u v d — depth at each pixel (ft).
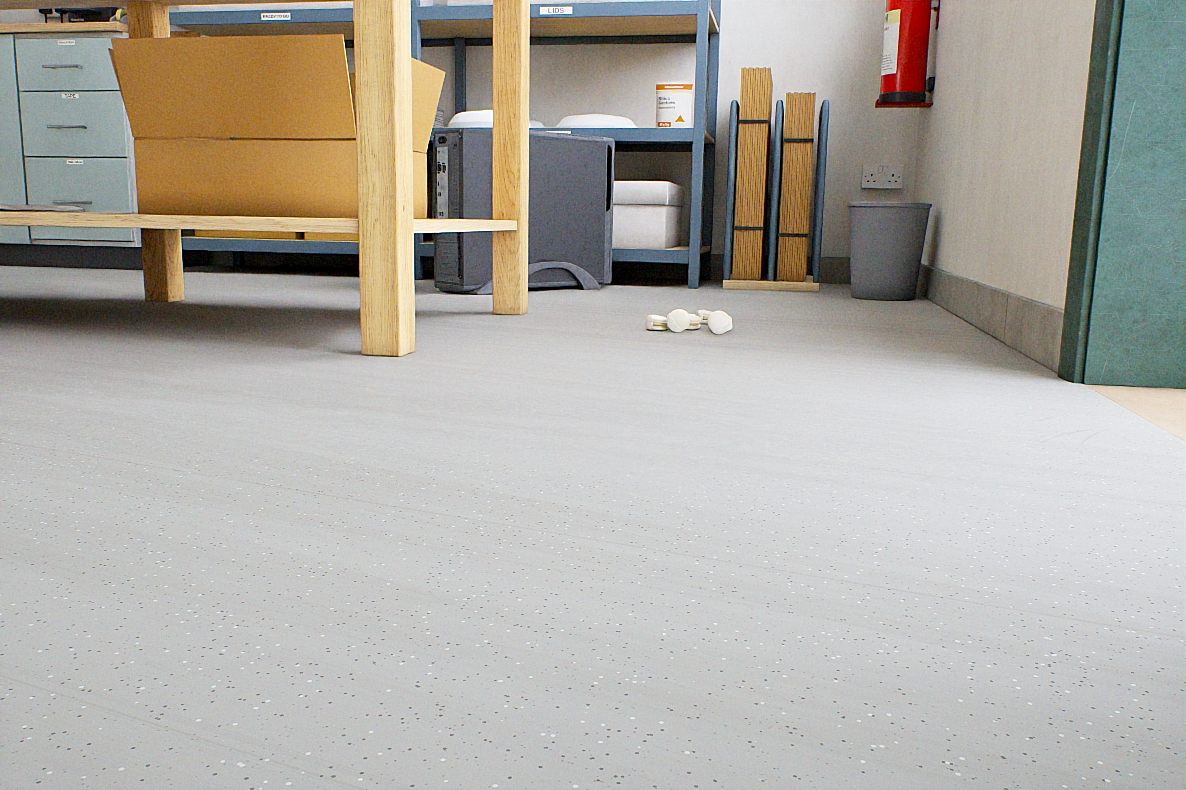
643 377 4.843
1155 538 2.482
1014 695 1.640
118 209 12.314
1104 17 4.667
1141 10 4.555
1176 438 3.666
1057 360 5.196
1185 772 1.417
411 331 5.506
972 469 3.146
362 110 5.173
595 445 3.381
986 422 3.897
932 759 1.439
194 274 11.946
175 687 1.614
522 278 7.744
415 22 11.167
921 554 2.329
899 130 12.069
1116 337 4.812
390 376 4.733
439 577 2.125
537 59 12.758
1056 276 5.475
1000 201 7.055
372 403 4.054
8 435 3.368
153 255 8.264
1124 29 4.581
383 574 2.136
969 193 8.312
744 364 5.341
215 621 1.876
